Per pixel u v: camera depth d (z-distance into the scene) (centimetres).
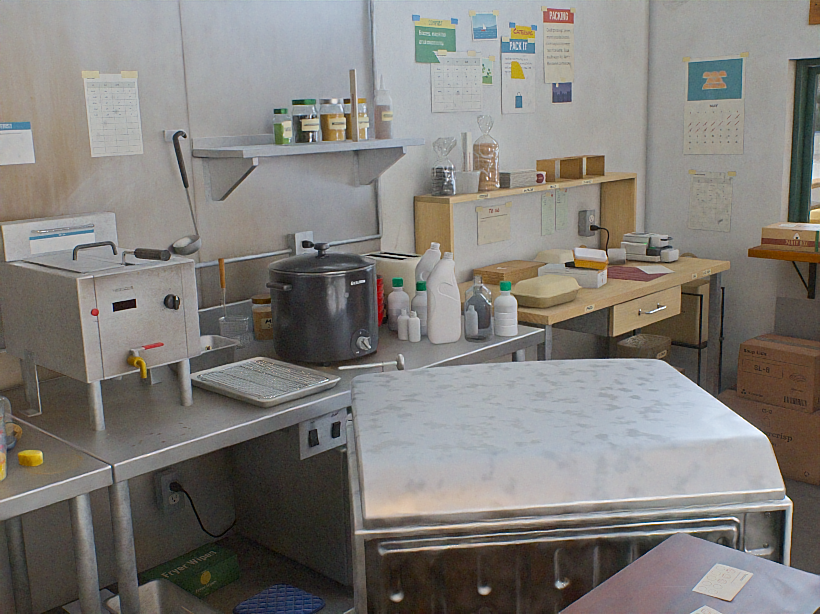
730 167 412.0
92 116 241.3
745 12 396.0
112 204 248.4
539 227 386.7
